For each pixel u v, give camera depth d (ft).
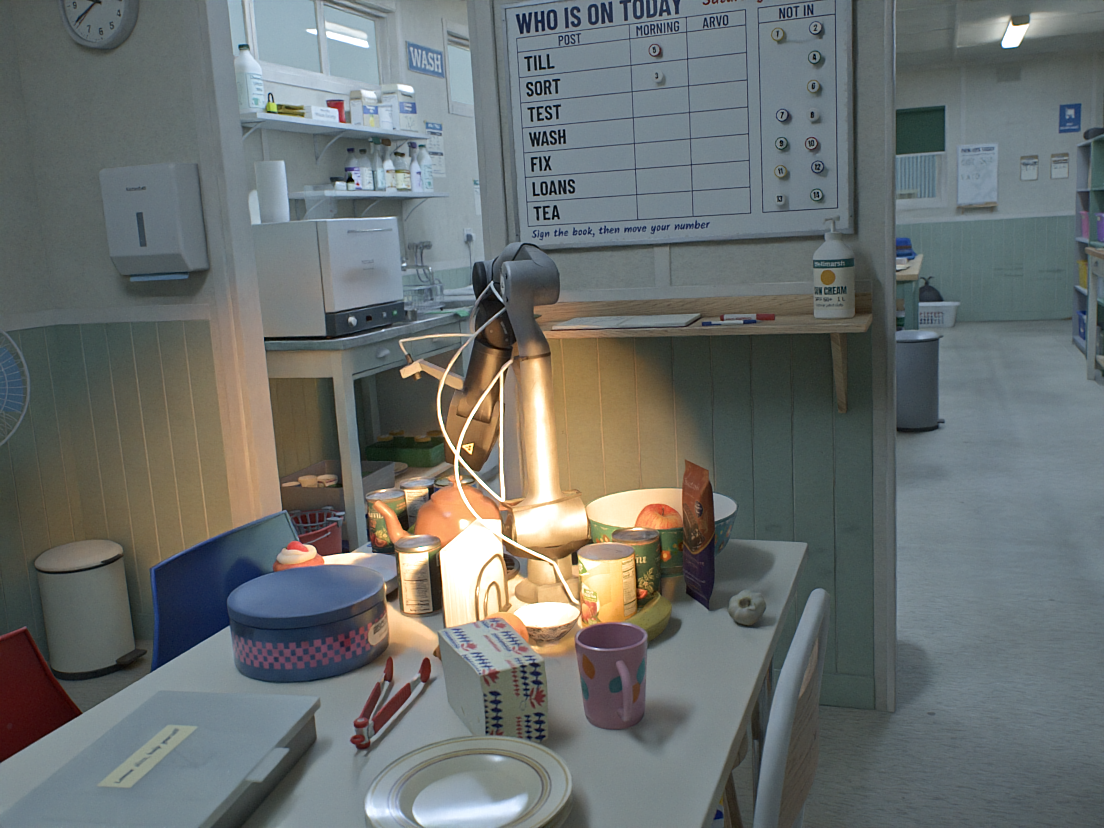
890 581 8.619
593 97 8.692
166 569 5.301
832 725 8.660
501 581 4.894
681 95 8.449
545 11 8.696
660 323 8.106
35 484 10.858
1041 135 34.814
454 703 3.878
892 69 7.917
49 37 10.471
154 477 11.024
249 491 10.599
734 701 3.853
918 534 13.495
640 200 8.717
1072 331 29.444
